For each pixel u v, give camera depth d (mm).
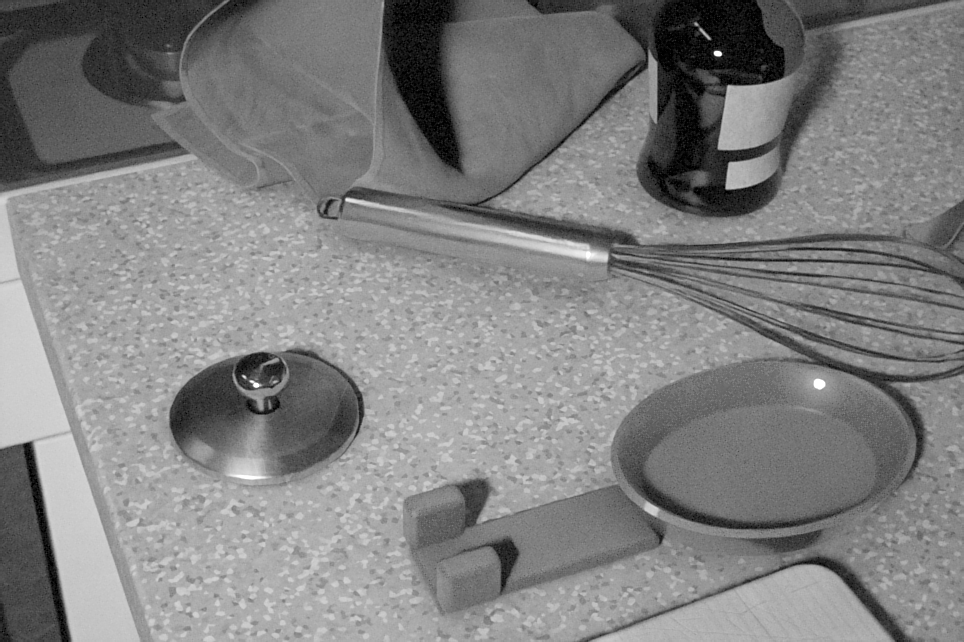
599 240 689
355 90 778
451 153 771
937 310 703
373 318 694
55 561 920
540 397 660
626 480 597
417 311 698
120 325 688
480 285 711
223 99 810
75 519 889
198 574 590
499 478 627
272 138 775
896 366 677
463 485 624
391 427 646
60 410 845
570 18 814
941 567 598
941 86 832
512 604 582
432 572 583
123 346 679
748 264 724
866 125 805
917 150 790
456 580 561
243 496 618
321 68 796
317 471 628
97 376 665
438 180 723
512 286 711
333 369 663
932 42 863
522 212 750
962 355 682
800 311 702
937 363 679
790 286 714
